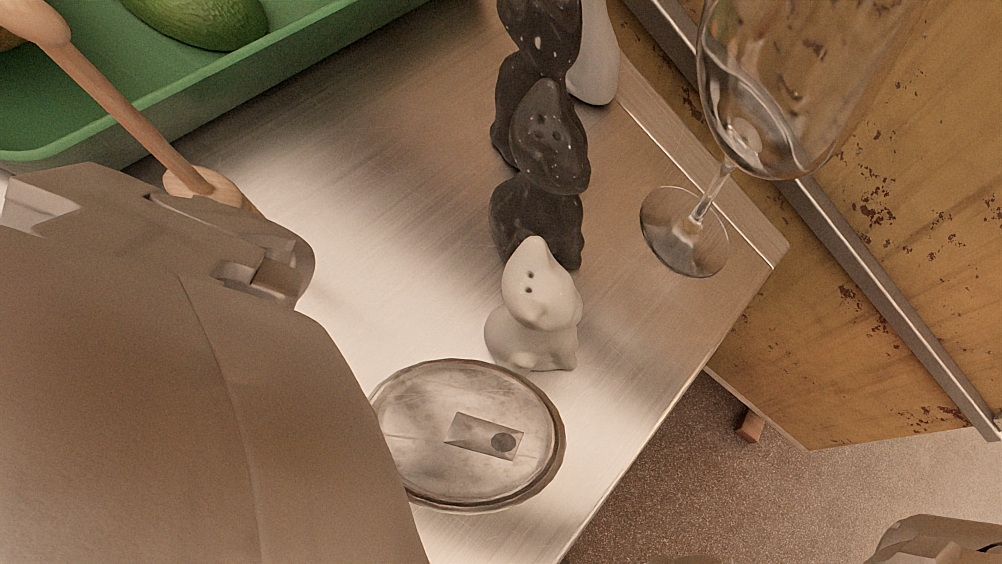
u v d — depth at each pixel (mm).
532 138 178
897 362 644
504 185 223
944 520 185
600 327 287
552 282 183
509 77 214
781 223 516
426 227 235
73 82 170
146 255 61
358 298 219
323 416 55
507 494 163
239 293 62
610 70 268
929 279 494
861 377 719
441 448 154
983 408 634
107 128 161
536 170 181
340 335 215
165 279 55
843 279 550
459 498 156
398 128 230
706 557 145
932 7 300
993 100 329
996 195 386
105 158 167
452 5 245
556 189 197
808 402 878
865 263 494
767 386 897
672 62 409
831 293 581
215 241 78
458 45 246
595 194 287
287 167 206
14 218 61
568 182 195
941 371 589
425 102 236
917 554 121
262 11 197
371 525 52
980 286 473
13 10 109
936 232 441
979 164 370
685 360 322
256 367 53
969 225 420
